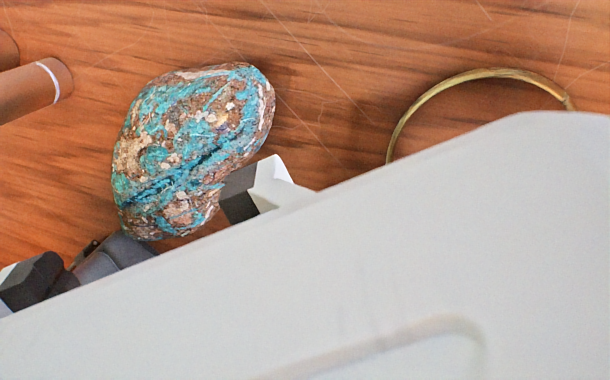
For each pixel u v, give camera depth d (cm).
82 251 24.9
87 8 20.2
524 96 16.3
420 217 7.1
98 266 22.3
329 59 17.9
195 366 6.5
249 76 17.5
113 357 7.4
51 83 20.8
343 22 17.2
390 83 17.5
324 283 6.8
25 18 21.3
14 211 26.7
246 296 7.3
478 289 5.6
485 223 6.4
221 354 6.5
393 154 18.2
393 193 7.8
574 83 15.7
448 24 16.2
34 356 8.4
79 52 21.2
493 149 7.6
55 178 24.7
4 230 27.6
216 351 6.6
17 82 19.6
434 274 6.1
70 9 20.4
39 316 9.4
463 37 16.2
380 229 7.2
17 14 21.4
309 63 18.2
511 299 5.3
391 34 16.8
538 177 6.7
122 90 21.3
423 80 17.1
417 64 17.0
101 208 24.6
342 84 18.1
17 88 19.5
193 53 19.5
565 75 15.7
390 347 5.8
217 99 17.3
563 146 7.0
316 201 8.6
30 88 19.9
